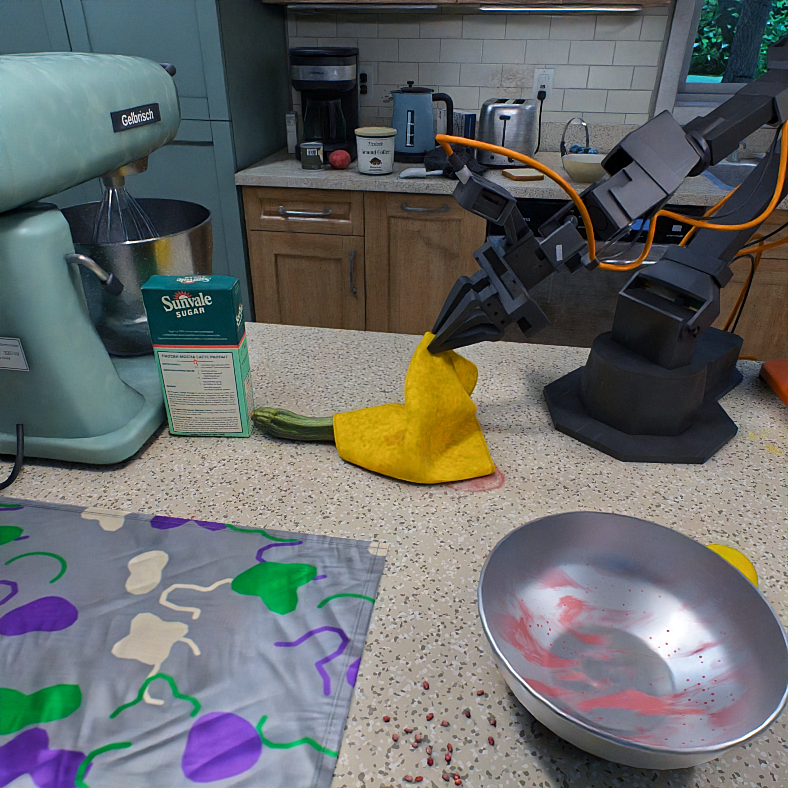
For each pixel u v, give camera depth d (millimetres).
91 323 645
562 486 639
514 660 440
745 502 619
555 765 397
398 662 461
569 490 633
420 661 461
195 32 1818
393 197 1941
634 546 498
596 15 2139
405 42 2272
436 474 640
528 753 403
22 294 569
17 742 406
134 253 705
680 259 689
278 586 520
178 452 684
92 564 540
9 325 584
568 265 612
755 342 1981
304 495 623
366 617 493
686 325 654
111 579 525
